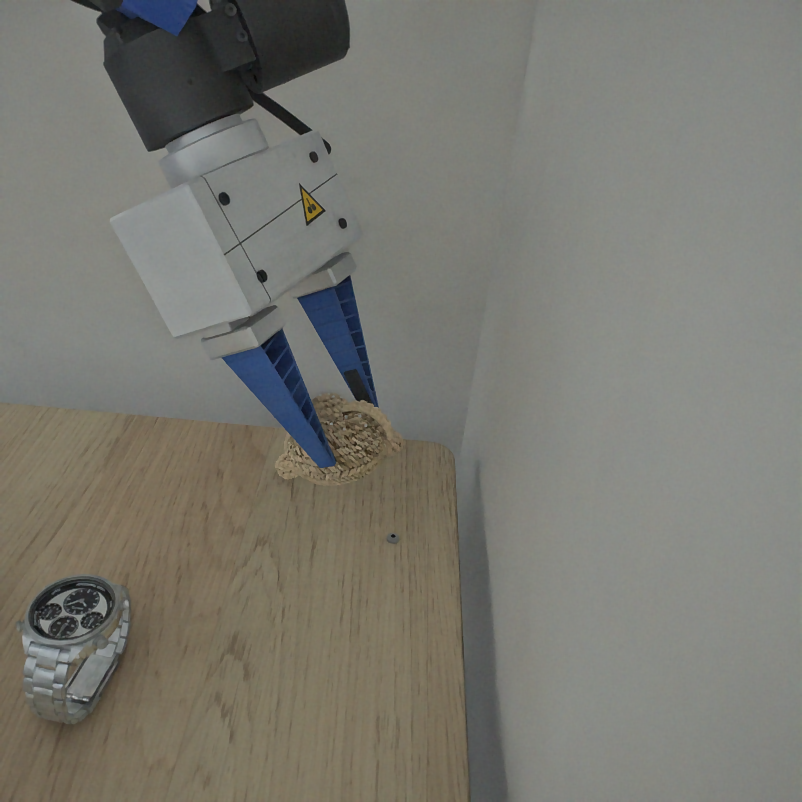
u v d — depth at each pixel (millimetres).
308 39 366
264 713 384
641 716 206
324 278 425
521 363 441
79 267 629
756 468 156
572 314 327
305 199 395
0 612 422
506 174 573
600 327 282
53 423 569
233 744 369
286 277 371
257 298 350
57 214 604
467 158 567
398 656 421
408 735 381
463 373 675
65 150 575
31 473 520
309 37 365
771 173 161
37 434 556
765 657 146
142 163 578
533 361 405
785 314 150
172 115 348
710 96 198
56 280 637
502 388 503
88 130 566
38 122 564
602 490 261
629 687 217
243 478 535
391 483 545
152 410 710
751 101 174
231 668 405
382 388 687
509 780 368
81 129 565
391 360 670
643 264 239
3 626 414
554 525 325
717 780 160
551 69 431
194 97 346
